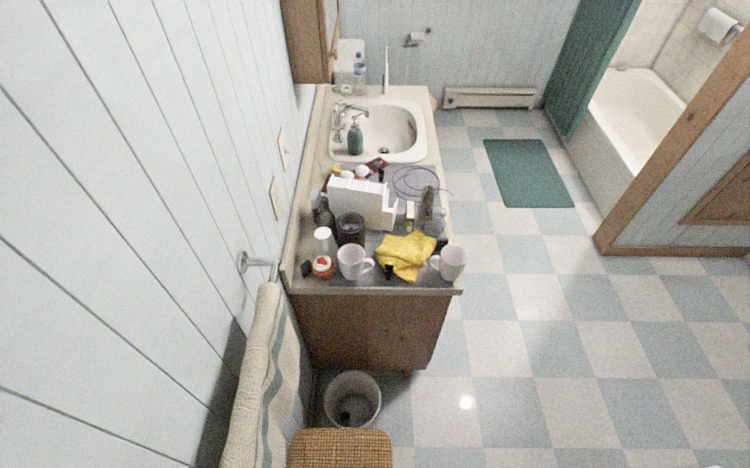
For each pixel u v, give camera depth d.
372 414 1.679
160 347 0.477
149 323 0.453
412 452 1.589
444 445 1.607
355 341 1.475
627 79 3.046
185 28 0.533
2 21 0.271
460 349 1.888
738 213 1.979
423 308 1.262
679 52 2.775
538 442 1.617
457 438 1.625
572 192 2.649
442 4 2.723
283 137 1.096
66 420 0.330
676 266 2.235
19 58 0.284
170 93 0.495
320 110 1.749
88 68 0.352
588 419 1.679
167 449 0.495
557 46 2.949
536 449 1.600
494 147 2.975
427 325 1.362
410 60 3.041
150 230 0.453
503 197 2.603
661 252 2.247
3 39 0.272
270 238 0.986
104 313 0.376
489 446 1.606
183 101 0.529
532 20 2.803
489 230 2.410
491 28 2.848
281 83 1.091
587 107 2.570
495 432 1.641
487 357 1.862
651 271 2.210
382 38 2.910
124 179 0.405
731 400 1.737
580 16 2.612
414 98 1.874
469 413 1.691
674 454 1.591
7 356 0.276
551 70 3.099
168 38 0.489
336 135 1.627
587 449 1.601
